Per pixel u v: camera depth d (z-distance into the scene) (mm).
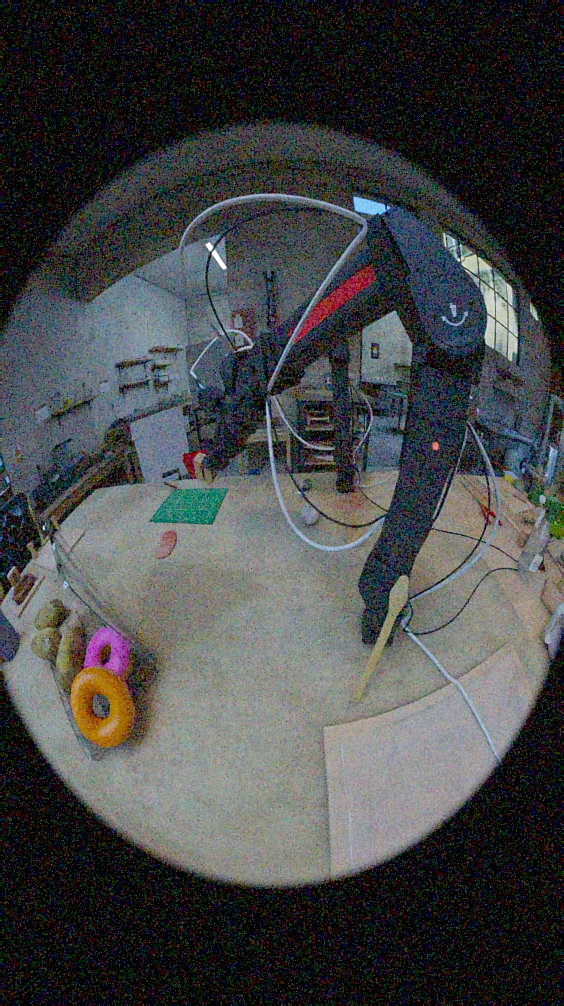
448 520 480
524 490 553
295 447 2324
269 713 220
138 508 644
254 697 237
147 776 132
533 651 130
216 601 366
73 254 907
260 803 130
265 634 313
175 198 980
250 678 258
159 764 151
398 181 699
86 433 2067
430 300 89
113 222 921
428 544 424
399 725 170
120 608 339
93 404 2137
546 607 161
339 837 83
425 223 919
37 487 1184
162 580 403
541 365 1058
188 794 129
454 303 77
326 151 614
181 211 1087
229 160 737
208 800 128
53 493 1330
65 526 579
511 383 1381
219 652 290
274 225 1244
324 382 1834
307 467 2036
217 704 228
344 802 116
